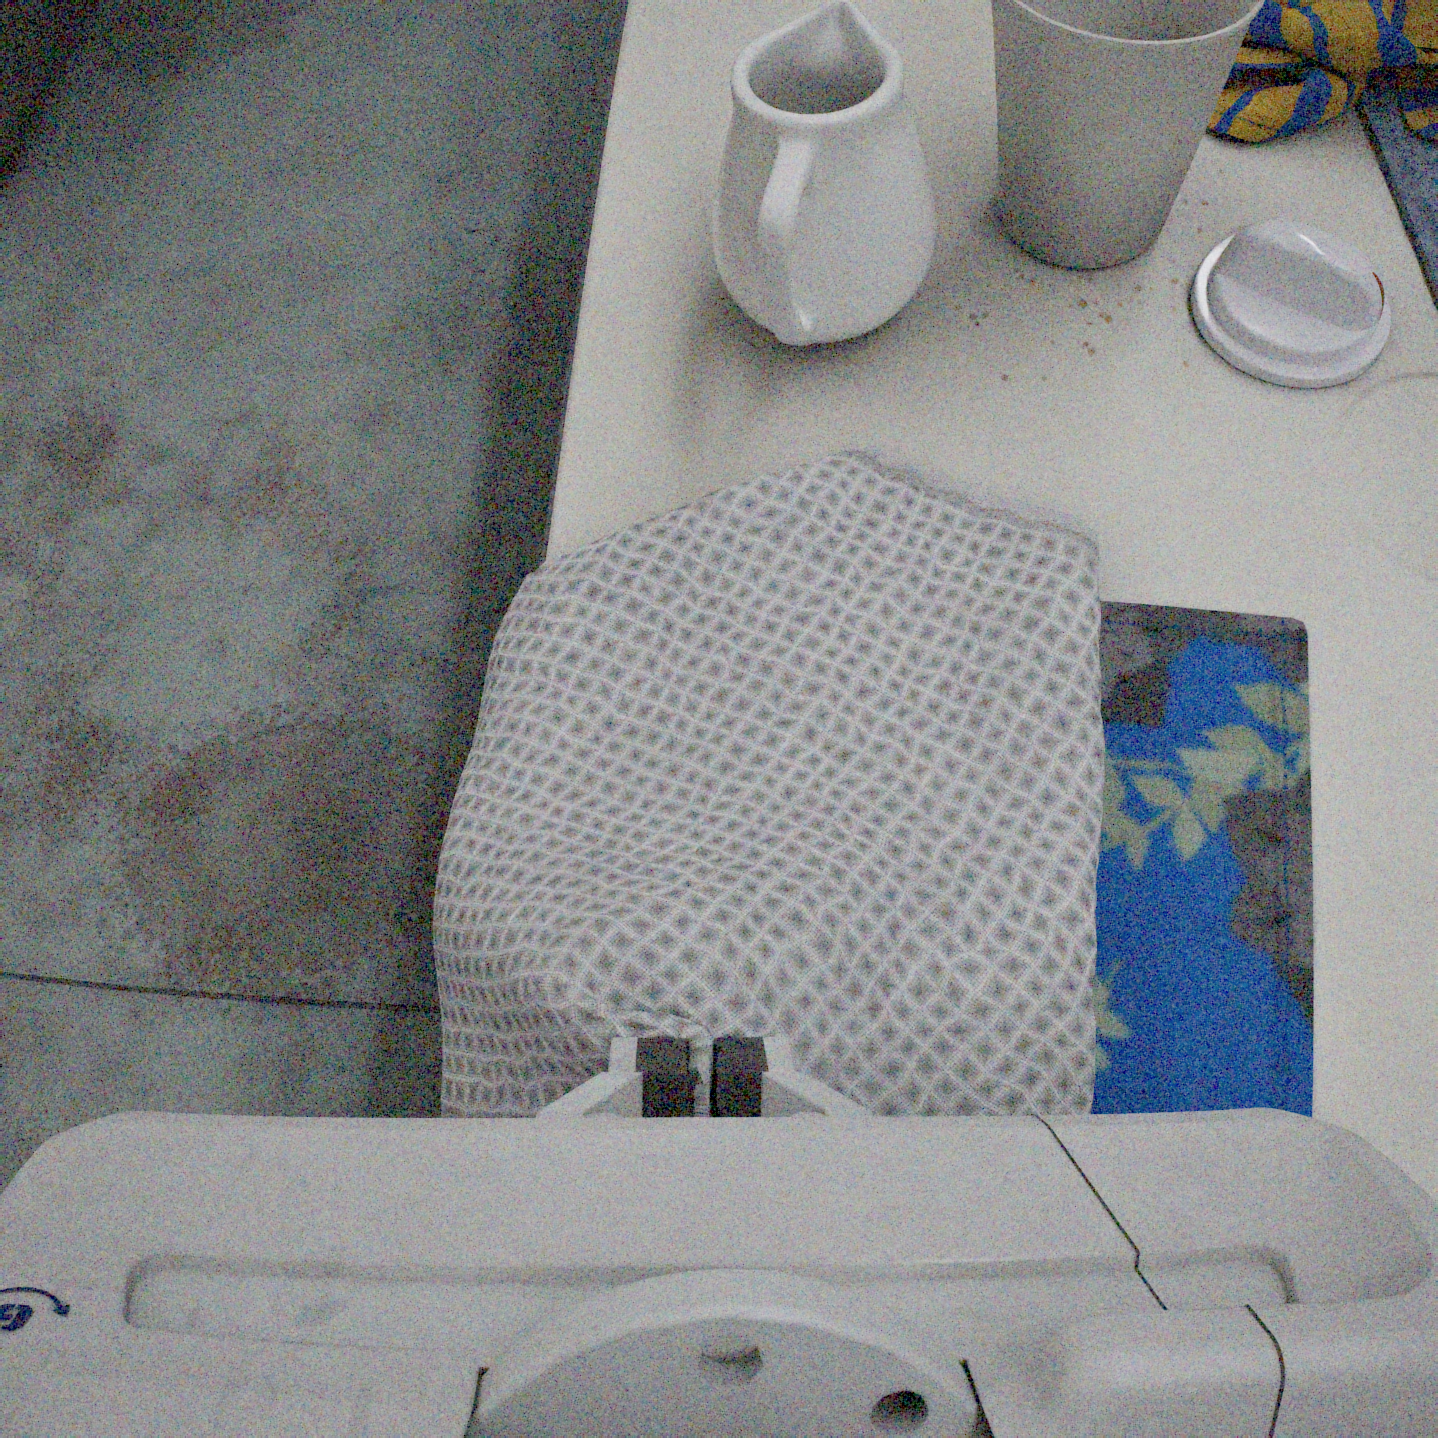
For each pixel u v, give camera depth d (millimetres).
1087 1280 141
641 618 314
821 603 313
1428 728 286
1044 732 284
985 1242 146
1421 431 319
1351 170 359
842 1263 141
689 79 406
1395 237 347
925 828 277
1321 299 320
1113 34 331
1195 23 310
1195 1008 266
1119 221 330
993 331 348
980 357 345
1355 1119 253
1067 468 327
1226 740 290
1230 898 275
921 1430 116
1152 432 328
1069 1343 113
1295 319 325
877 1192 156
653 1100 210
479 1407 114
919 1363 115
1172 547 314
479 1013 265
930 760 288
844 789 285
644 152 394
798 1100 200
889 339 351
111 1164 156
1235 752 289
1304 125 359
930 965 257
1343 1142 163
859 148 286
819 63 306
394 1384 117
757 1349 117
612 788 295
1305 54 353
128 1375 114
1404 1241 133
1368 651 296
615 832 282
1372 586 303
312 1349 122
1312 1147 165
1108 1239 146
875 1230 148
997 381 341
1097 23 329
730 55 408
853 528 320
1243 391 330
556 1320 118
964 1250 144
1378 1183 148
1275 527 312
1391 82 368
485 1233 146
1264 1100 257
